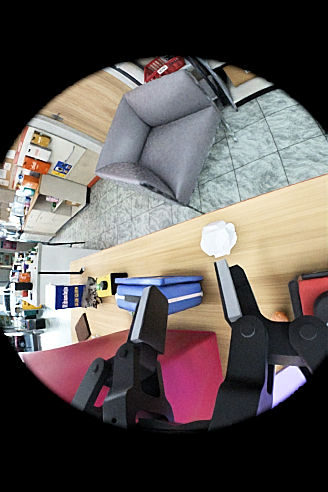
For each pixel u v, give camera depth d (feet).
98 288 1.584
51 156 7.123
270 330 0.182
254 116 3.878
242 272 0.269
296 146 3.214
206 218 1.108
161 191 3.131
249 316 0.194
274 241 0.829
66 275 5.627
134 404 0.177
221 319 0.968
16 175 7.789
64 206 11.068
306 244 0.731
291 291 0.451
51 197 9.136
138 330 0.275
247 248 0.916
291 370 0.667
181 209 5.175
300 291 0.436
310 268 0.710
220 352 0.944
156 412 0.197
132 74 4.285
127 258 1.652
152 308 0.323
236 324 0.195
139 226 6.487
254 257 0.887
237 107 4.203
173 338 0.955
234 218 0.983
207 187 4.637
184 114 3.303
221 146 4.459
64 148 6.818
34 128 5.350
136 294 0.864
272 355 0.165
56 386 0.451
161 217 5.727
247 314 0.213
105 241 8.168
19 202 10.603
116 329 1.662
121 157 4.003
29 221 11.125
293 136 3.254
